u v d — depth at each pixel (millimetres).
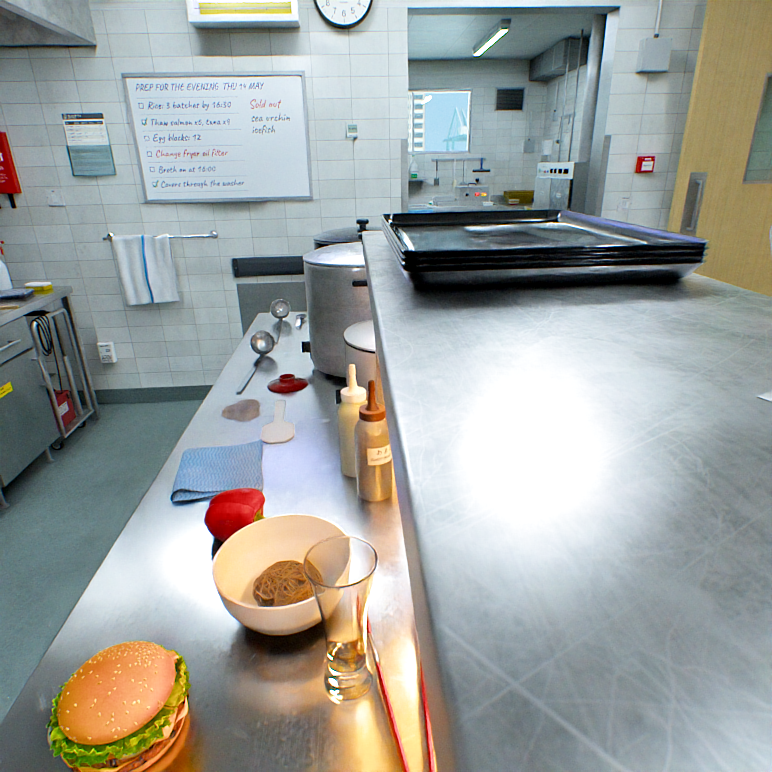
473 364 276
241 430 1133
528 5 2695
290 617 580
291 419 1177
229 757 504
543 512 158
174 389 3363
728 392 237
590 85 4932
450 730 99
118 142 2818
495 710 101
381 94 2807
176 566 748
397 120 2859
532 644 115
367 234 812
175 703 506
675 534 148
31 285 2763
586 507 160
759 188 2943
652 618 121
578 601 126
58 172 2855
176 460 1021
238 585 676
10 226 2943
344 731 525
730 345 296
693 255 436
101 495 2422
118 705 475
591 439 199
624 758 93
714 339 307
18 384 2394
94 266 3052
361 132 2871
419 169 7381
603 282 450
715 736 96
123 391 3347
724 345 296
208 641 628
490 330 332
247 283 3140
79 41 2553
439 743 113
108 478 2555
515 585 131
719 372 259
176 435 2955
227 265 3096
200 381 3359
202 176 2902
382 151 2913
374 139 2888
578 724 99
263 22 2566
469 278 434
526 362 278
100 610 676
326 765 495
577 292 424
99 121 2769
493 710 101
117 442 2893
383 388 314
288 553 727
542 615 122
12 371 2357
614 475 176
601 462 184
